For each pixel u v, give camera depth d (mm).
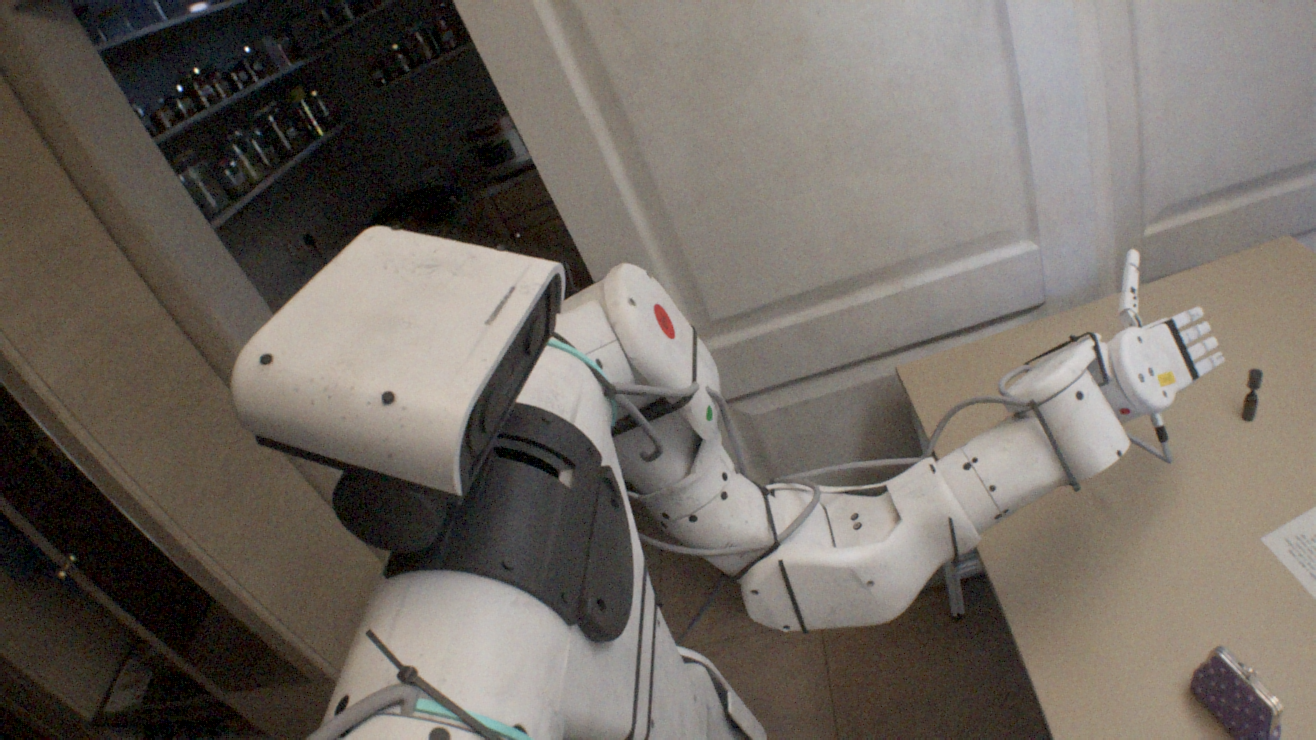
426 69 3045
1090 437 544
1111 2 1045
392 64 3026
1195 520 778
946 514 578
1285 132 1149
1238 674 550
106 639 1994
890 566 584
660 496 580
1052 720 683
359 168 3155
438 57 2792
